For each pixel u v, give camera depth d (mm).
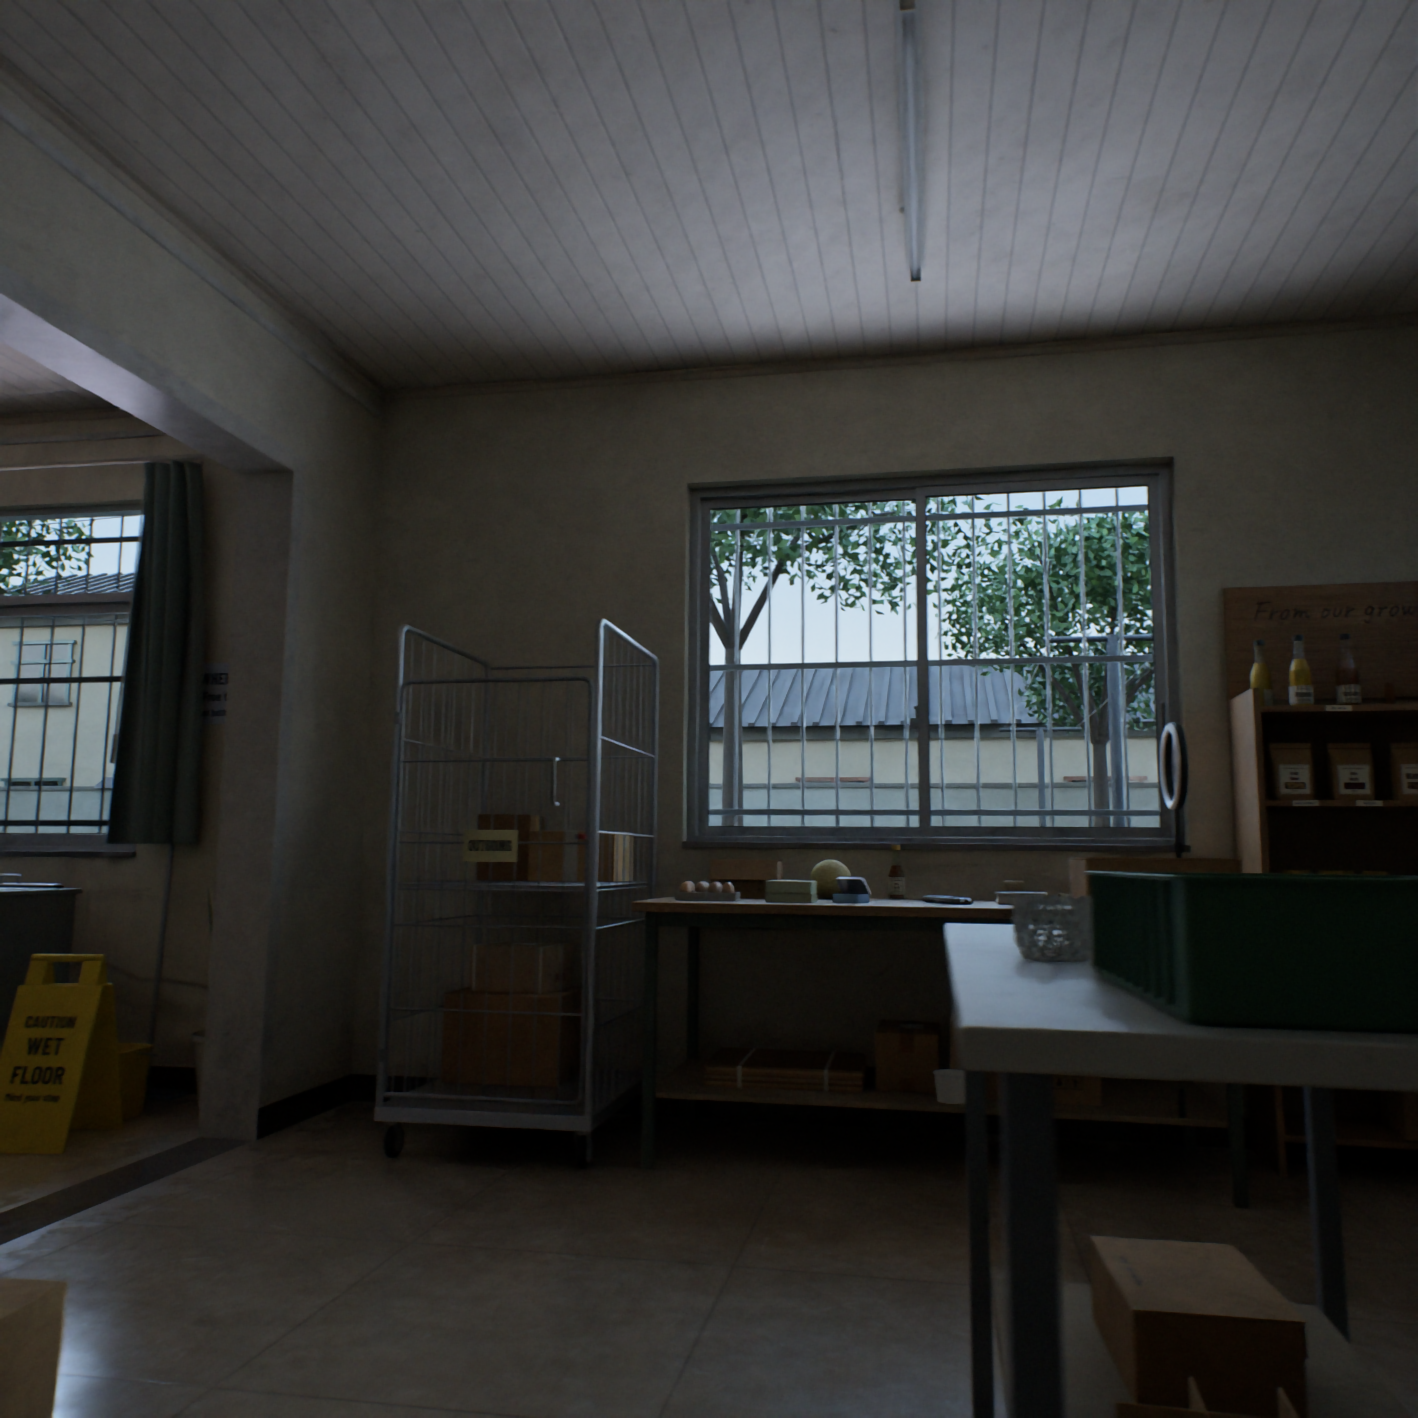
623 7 2695
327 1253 2804
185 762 4727
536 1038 3993
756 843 4352
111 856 4853
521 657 4643
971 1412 2029
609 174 3340
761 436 4569
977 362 4443
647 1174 3511
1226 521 4198
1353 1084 765
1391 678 3998
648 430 4662
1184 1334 1574
